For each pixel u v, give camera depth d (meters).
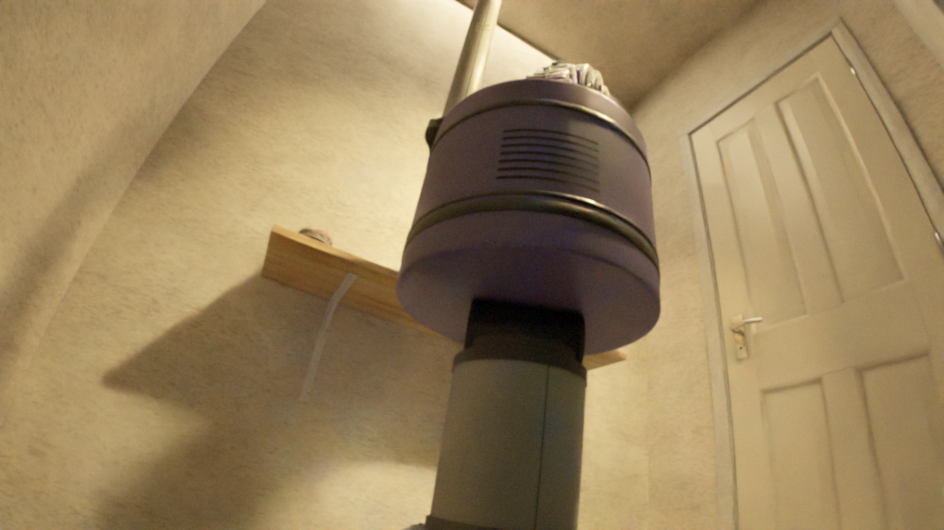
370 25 1.650
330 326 1.123
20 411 0.679
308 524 0.901
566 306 0.526
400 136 1.503
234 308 1.012
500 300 0.535
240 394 0.943
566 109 0.528
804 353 1.154
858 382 0.989
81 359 0.785
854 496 0.883
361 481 1.003
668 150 2.044
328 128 1.362
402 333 1.222
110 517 0.701
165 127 1.070
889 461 0.850
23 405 0.687
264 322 1.038
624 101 2.440
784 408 1.148
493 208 0.452
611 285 0.468
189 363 0.909
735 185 1.621
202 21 1.003
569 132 0.508
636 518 1.364
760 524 1.059
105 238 0.901
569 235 0.433
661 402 1.551
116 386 0.806
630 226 0.477
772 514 1.045
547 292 0.501
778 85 1.567
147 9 0.722
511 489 0.388
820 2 1.475
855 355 1.021
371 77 1.543
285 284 1.095
